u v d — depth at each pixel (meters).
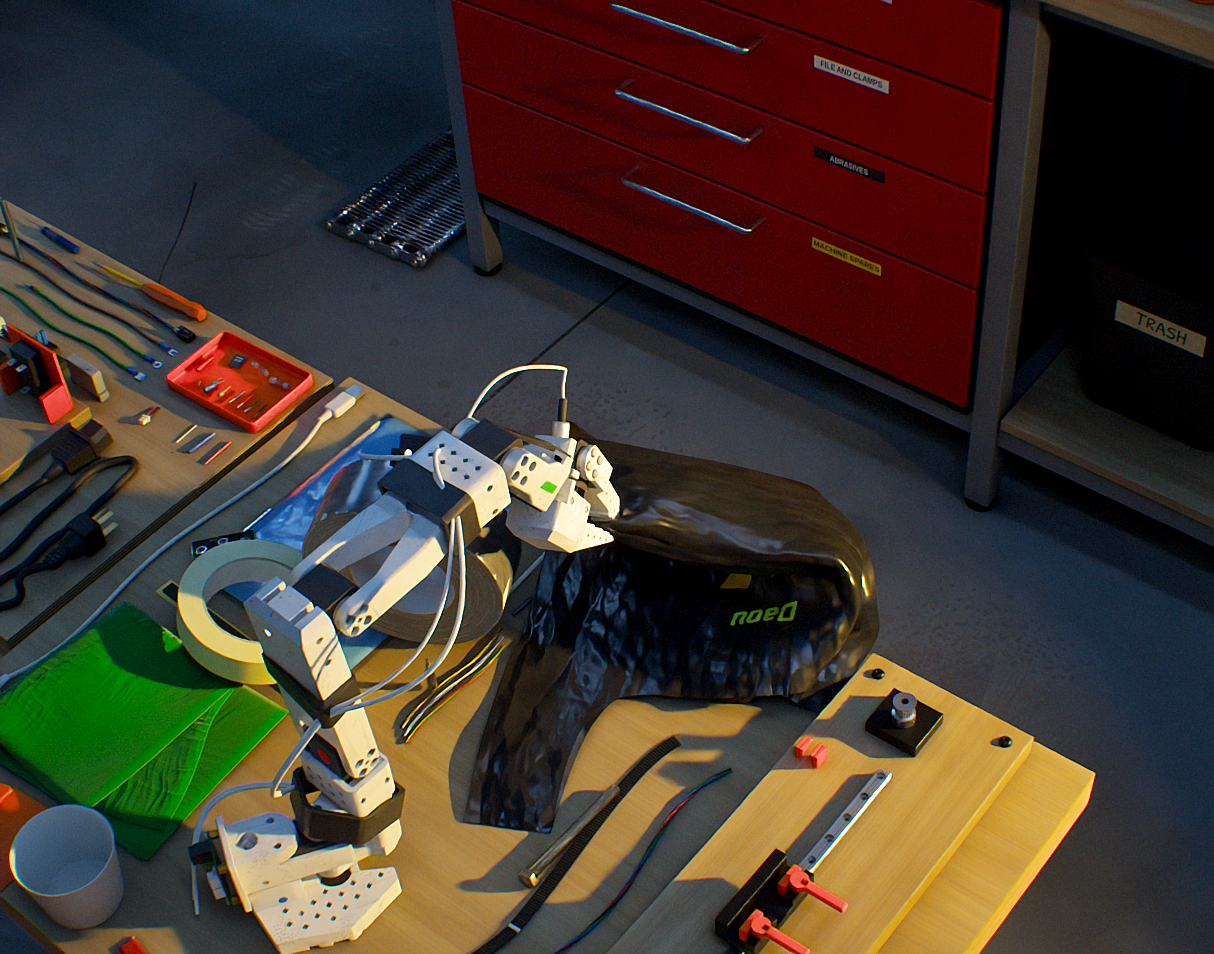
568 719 1.238
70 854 1.168
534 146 2.704
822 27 2.197
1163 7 1.842
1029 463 2.631
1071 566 2.482
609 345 2.872
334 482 1.243
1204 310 2.193
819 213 2.400
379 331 2.931
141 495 1.428
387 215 3.158
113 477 1.445
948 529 2.546
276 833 1.099
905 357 2.460
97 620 1.334
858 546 1.262
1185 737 2.259
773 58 2.282
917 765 1.178
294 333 2.941
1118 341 2.330
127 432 1.483
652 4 2.362
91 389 1.510
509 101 2.681
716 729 1.232
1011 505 2.572
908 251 2.335
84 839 1.163
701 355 2.842
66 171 3.334
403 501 1.042
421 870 1.162
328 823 1.093
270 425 1.478
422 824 1.188
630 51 2.445
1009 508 2.568
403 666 0.989
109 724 1.241
